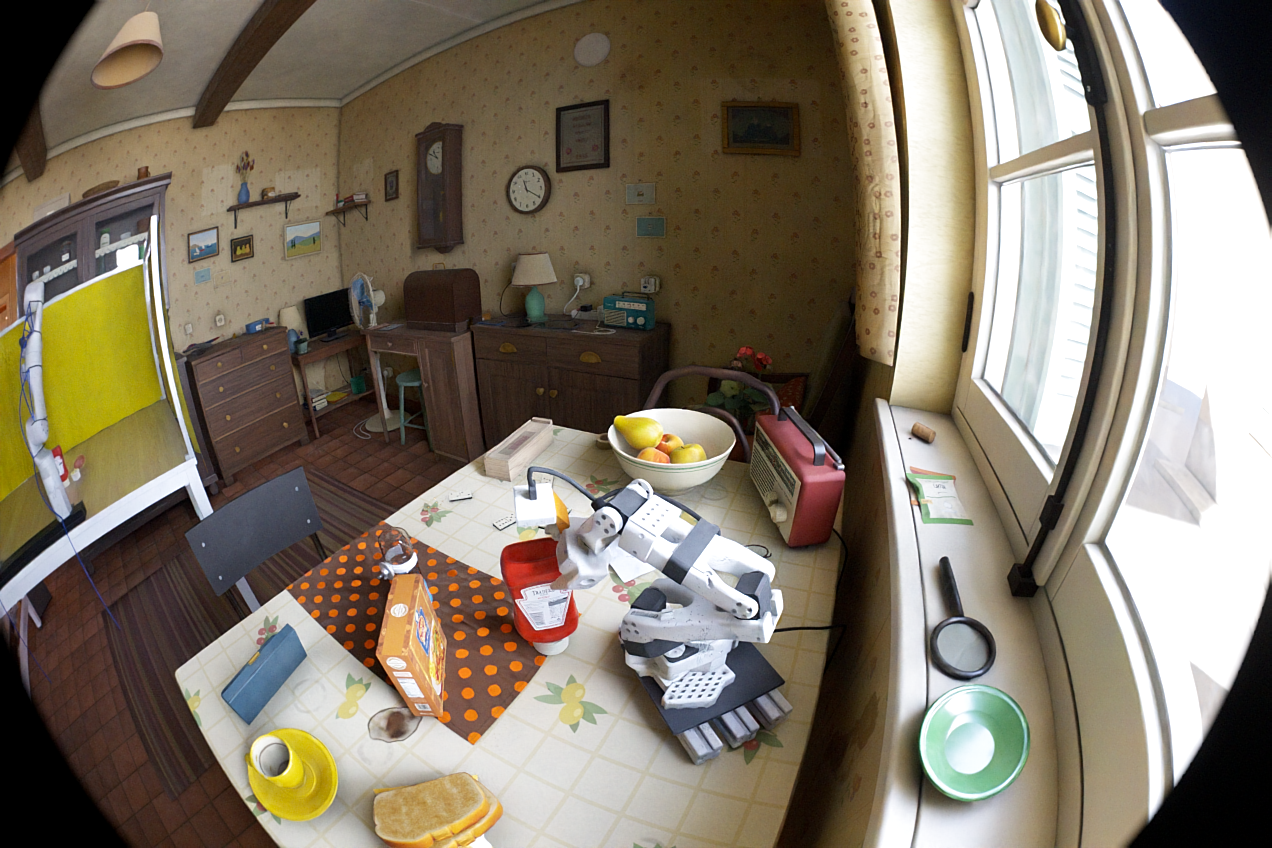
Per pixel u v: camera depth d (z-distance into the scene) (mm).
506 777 354
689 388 2220
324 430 2906
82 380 906
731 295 1977
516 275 2096
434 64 2144
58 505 383
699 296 2042
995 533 408
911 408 781
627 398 1953
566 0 1683
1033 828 80
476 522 804
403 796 267
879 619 491
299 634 487
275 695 371
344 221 2941
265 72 1523
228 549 660
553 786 349
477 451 2449
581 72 1850
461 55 2053
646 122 1837
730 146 1727
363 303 2667
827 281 1771
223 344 2093
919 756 181
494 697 458
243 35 934
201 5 517
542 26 1812
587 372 2007
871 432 1007
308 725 349
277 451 2559
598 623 589
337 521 1910
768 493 759
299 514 848
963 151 567
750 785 342
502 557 478
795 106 1530
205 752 563
